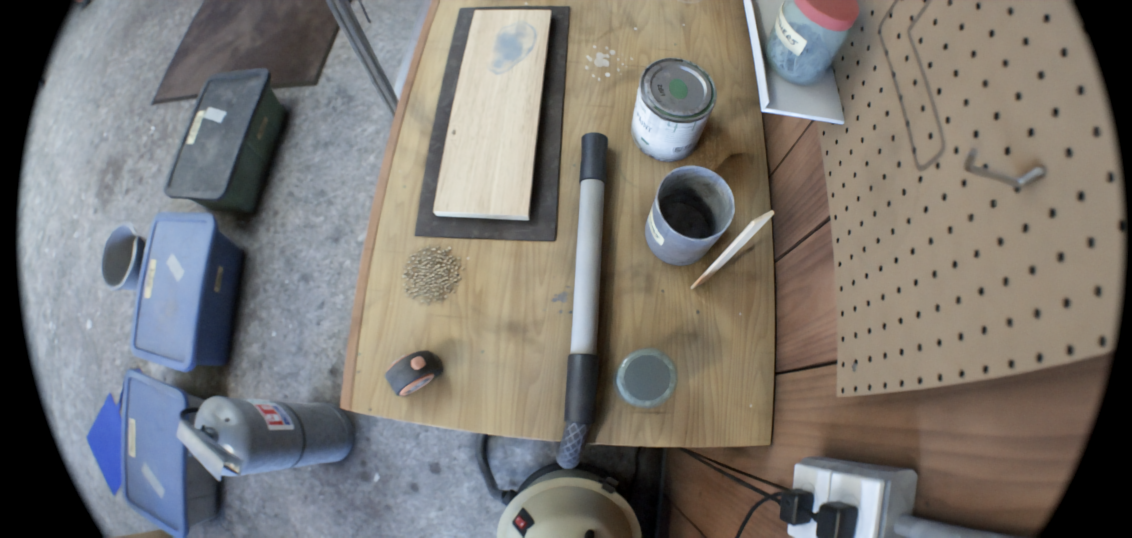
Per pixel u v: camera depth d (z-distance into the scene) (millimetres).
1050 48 157
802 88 458
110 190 1772
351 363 660
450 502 1390
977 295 238
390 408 640
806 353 562
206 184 1455
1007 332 203
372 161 1768
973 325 239
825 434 474
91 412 1396
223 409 894
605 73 810
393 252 713
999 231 220
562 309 685
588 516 982
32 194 1800
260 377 1505
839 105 452
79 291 1591
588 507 1012
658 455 1439
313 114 1848
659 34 839
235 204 1579
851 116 432
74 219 1725
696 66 672
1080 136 143
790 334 621
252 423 927
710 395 645
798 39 401
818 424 496
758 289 691
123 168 1811
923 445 296
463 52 824
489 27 818
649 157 758
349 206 1711
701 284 695
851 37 419
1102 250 129
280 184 1747
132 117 1918
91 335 1521
